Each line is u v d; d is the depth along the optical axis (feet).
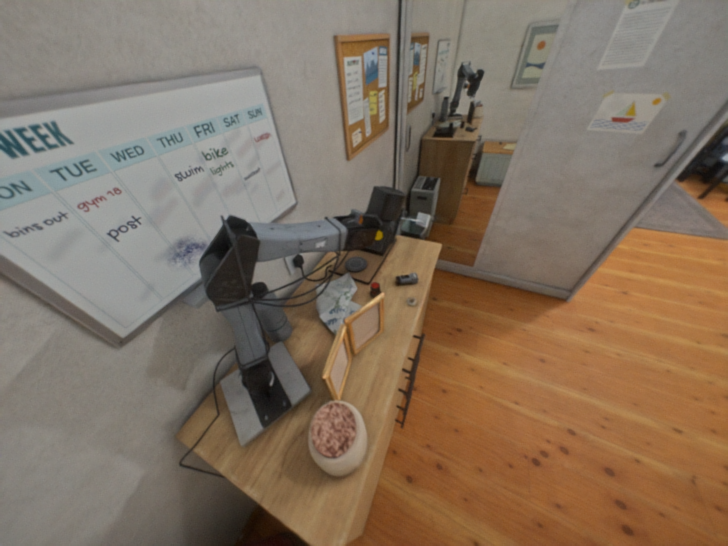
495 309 5.730
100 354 1.380
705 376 4.369
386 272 3.025
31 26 0.944
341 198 3.553
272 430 1.846
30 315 1.112
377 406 1.914
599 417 4.025
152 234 1.436
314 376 2.126
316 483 1.603
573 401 4.220
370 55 3.269
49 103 0.998
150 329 1.589
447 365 4.835
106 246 1.261
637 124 3.557
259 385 1.804
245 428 1.817
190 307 1.806
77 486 1.435
